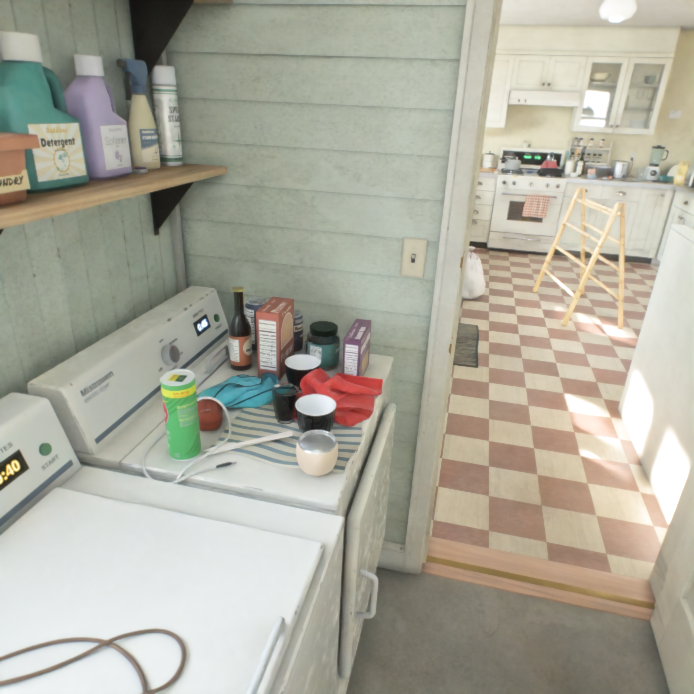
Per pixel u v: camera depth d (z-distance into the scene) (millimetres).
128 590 791
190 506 992
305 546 882
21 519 912
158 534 893
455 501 2426
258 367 1446
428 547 2159
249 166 1585
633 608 1935
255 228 1661
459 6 1312
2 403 1006
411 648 1763
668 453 2435
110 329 1467
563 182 6210
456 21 1323
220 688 666
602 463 2736
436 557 2113
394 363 1730
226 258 1725
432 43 1351
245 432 1217
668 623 1736
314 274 1675
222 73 1499
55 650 703
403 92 1410
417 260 1571
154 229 1602
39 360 1232
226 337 1682
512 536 2243
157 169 1440
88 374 1134
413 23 1346
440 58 1358
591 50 5941
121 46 1361
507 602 1942
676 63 6068
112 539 880
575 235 6450
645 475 2660
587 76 6031
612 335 4321
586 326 4479
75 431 1102
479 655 1751
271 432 1221
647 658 1767
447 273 1556
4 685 660
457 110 1378
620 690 1665
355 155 1505
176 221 1683
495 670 1706
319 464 1058
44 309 1226
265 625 747
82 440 1107
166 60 1516
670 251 2748
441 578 2028
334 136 1494
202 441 1180
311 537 934
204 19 1456
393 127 1452
